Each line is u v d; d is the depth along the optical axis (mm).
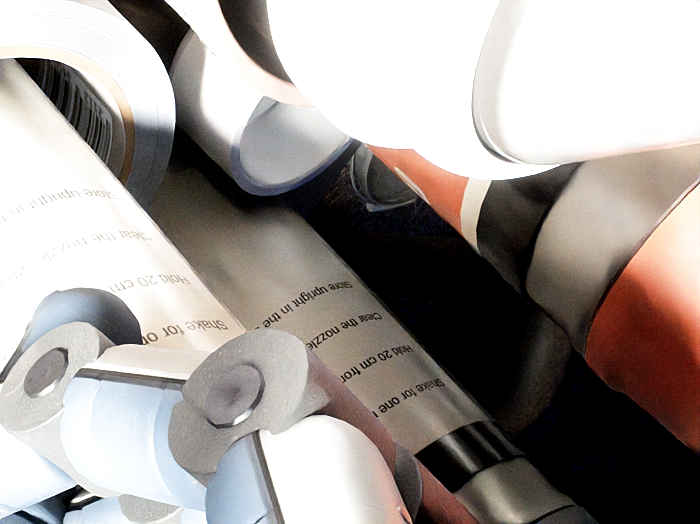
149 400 127
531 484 316
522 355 659
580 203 223
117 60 283
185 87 340
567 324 237
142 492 132
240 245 355
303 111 378
